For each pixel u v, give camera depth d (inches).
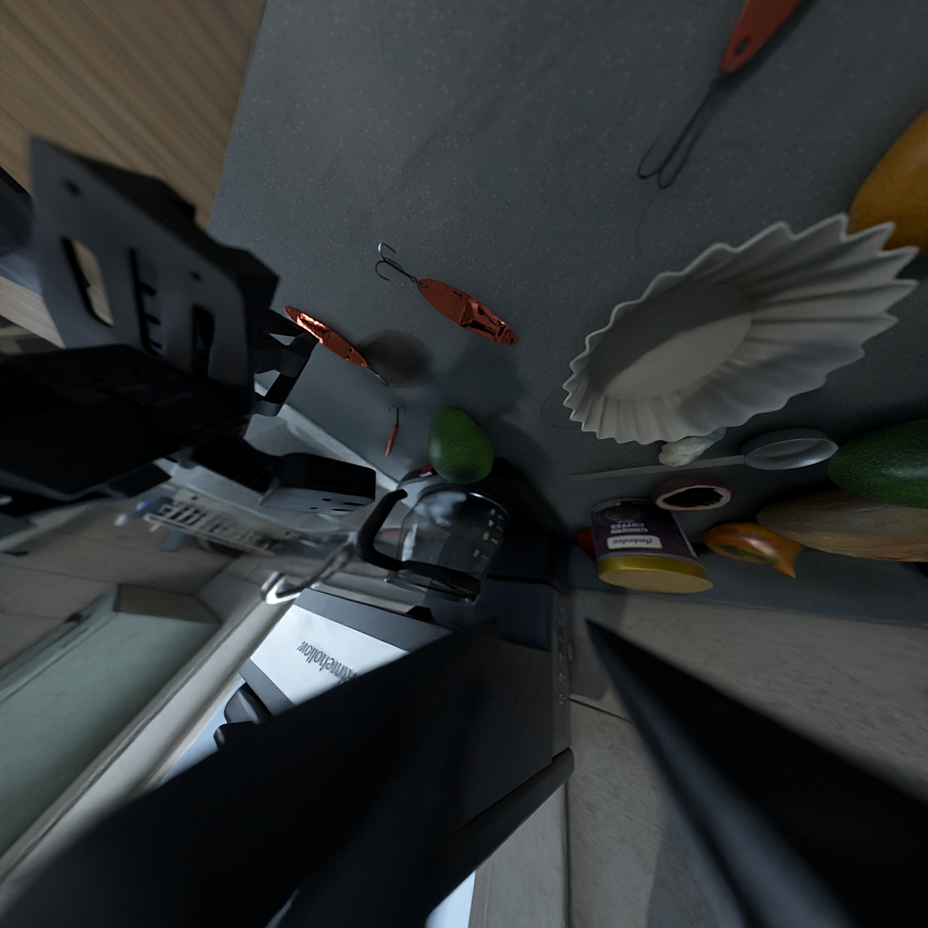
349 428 11.48
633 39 3.04
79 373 2.94
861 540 6.75
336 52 3.56
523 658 6.91
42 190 2.15
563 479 11.10
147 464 3.15
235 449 4.00
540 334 6.16
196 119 5.60
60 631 33.64
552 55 3.23
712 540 11.11
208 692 29.33
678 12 2.86
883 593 9.37
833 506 7.16
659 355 5.89
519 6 3.03
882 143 3.23
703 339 5.43
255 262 2.89
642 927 7.18
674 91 3.25
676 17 2.89
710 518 11.09
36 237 2.47
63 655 24.99
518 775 5.42
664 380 6.36
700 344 5.52
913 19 2.65
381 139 4.13
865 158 3.34
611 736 10.26
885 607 9.10
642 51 3.09
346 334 7.37
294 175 4.73
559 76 3.34
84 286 2.87
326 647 6.36
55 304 3.07
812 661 9.37
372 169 4.44
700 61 3.06
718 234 4.18
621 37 3.05
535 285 5.34
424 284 5.80
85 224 2.31
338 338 7.40
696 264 3.35
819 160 3.43
